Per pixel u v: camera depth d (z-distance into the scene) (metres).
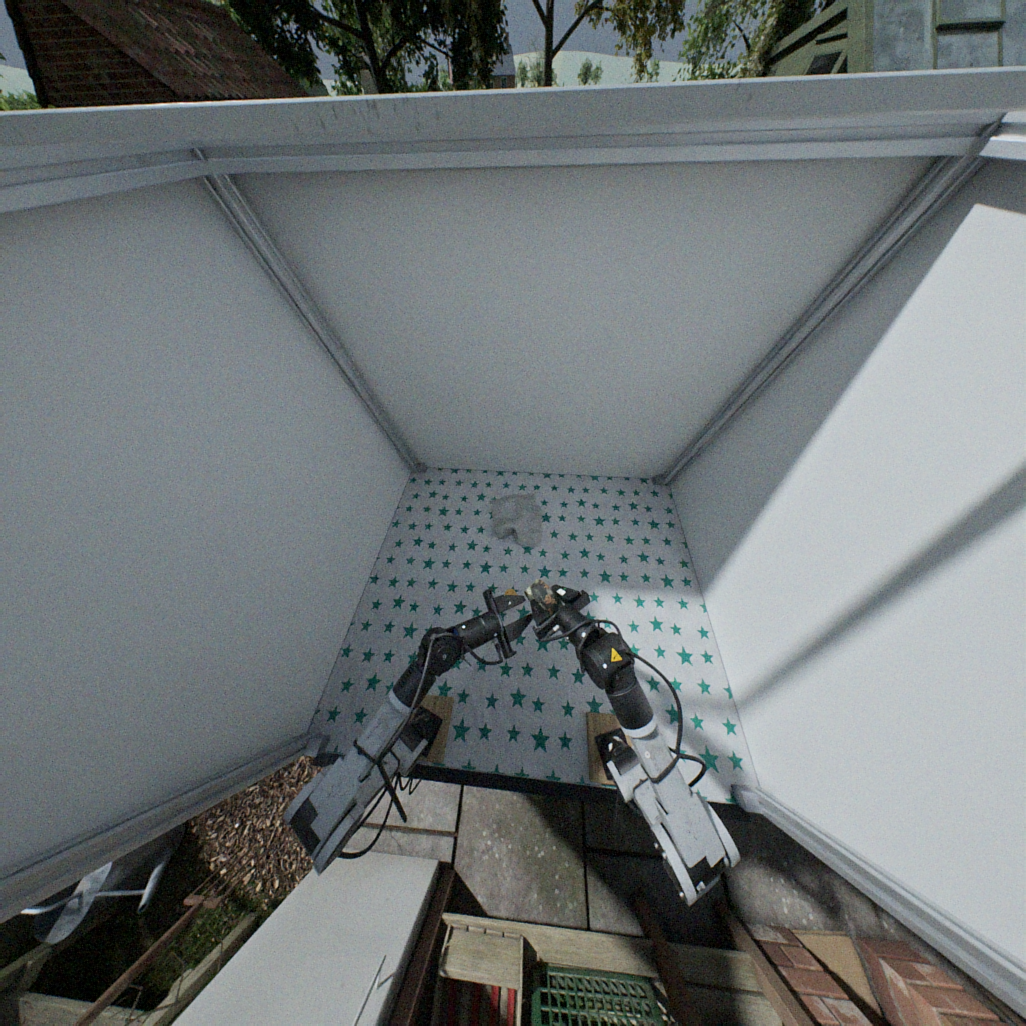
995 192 0.341
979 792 0.328
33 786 0.309
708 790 0.623
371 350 0.705
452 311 0.601
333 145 0.385
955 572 0.356
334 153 0.392
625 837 1.122
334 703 0.731
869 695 0.437
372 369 0.759
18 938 0.989
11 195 0.261
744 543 0.711
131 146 0.333
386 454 0.994
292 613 0.635
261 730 0.576
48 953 0.879
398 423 0.958
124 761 0.379
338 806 0.322
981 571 0.335
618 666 0.358
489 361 0.706
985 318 0.343
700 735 0.678
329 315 0.632
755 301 0.537
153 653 0.402
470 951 0.830
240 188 0.452
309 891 0.912
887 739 0.412
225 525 0.487
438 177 0.422
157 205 0.380
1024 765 0.299
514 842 1.121
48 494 0.308
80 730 0.339
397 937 0.797
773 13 3.651
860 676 0.450
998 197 0.338
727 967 0.842
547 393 0.785
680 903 1.027
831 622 0.497
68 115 0.197
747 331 0.589
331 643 0.768
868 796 0.431
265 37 5.573
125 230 0.353
